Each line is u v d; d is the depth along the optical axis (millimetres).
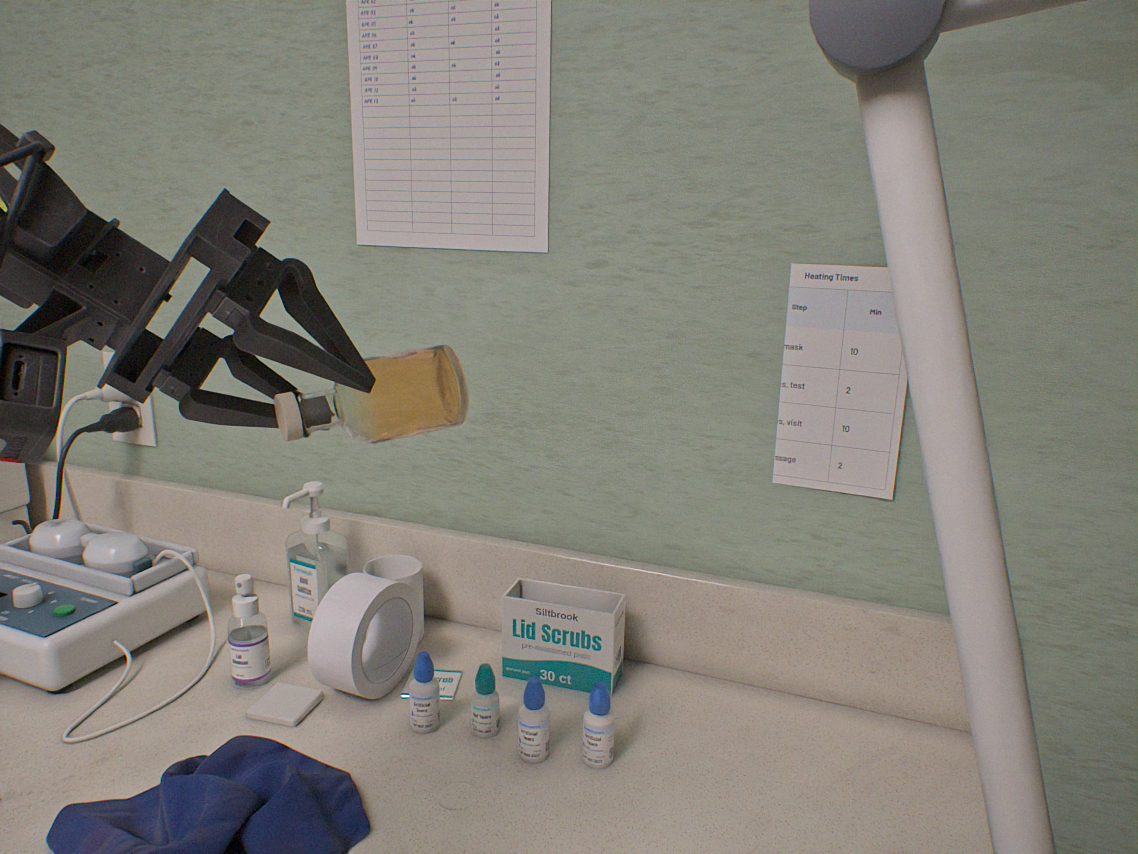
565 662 805
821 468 769
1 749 709
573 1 753
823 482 771
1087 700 734
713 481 811
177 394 467
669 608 835
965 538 251
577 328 825
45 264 389
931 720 766
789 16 694
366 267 895
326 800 631
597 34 753
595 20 750
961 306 242
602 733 689
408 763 700
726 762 709
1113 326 662
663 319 791
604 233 793
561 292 822
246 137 911
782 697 804
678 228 767
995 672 257
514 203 816
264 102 893
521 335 848
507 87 792
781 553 803
